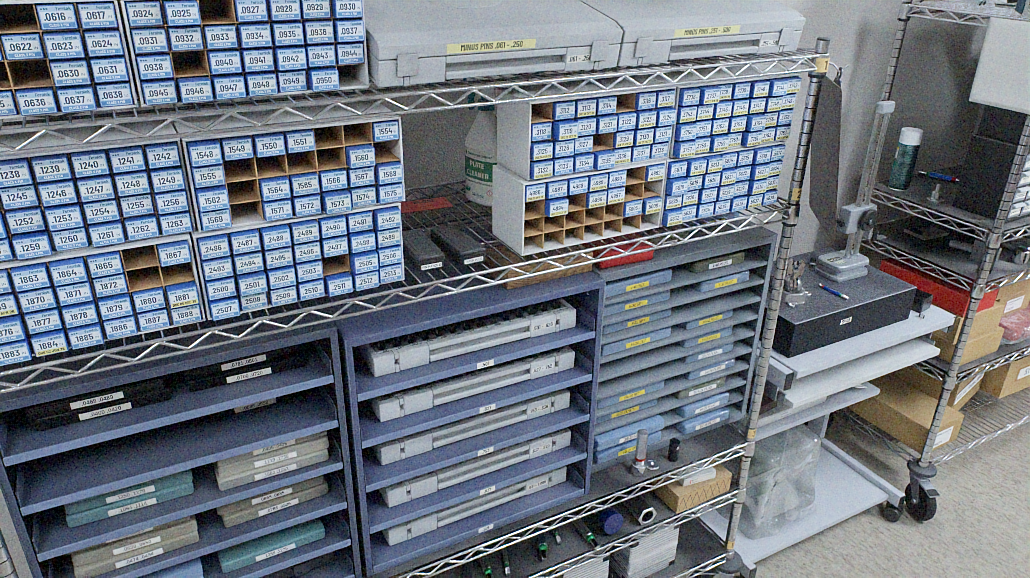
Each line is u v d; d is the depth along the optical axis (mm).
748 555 2220
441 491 1548
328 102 1064
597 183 1376
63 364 1125
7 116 935
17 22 969
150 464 1207
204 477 1317
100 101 976
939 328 2122
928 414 2508
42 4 913
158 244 1059
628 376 1769
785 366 1907
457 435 1523
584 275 1500
